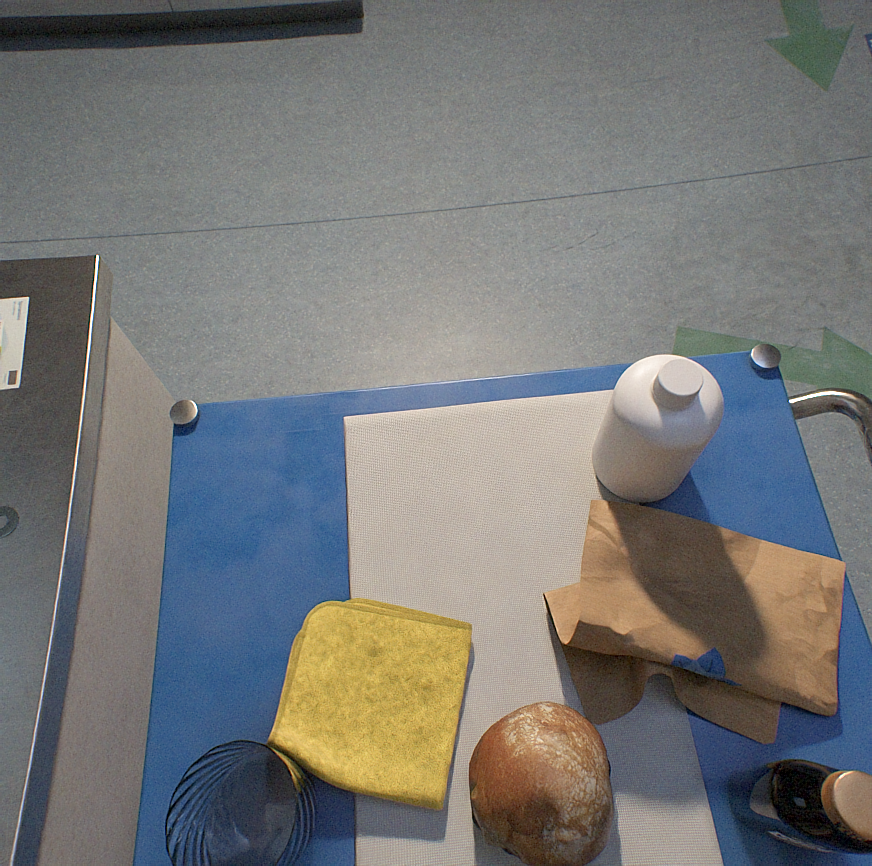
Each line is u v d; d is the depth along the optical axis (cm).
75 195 195.9
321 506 70.0
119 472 77.5
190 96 207.8
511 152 196.3
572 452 70.9
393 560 67.5
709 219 185.0
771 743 60.9
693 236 183.4
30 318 73.2
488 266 182.9
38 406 69.4
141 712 78.7
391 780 59.2
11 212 194.3
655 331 173.6
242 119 204.2
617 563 64.5
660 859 58.1
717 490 69.0
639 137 196.0
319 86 207.8
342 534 68.8
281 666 64.5
